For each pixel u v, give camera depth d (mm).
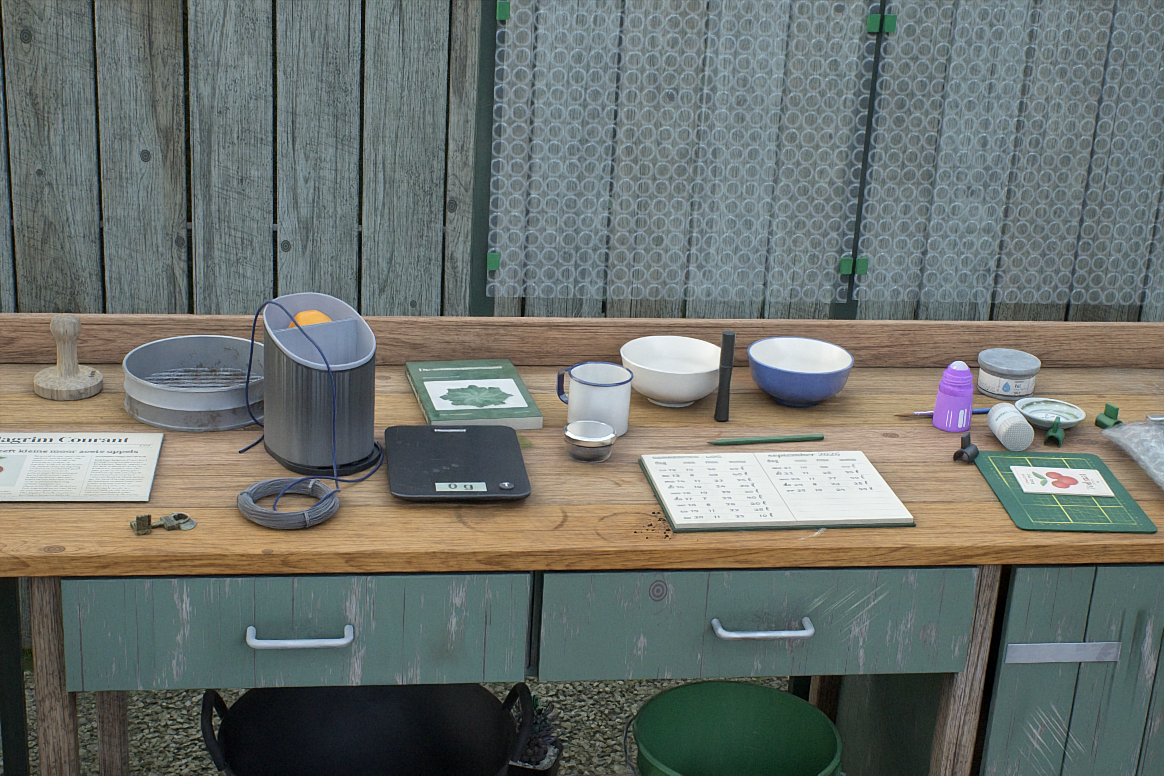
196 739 3310
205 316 2578
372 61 3161
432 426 2387
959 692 2289
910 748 2554
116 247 3216
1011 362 2654
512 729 2519
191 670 2109
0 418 2376
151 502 2168
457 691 2643
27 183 3154
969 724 2309
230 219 3226
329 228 3258
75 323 2440
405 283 3314
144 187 3184
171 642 2092
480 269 2677
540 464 2342
